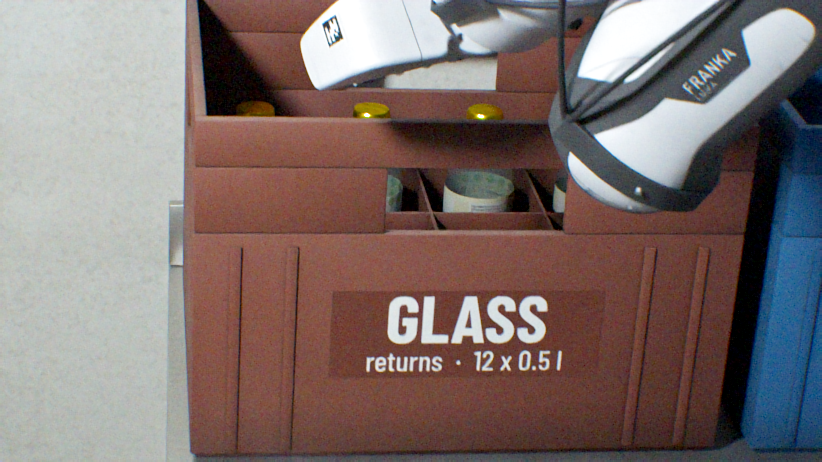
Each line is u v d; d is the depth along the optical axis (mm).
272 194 1321
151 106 1662
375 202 1334
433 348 1389
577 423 1432
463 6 1130
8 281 1717
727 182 1362
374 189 1329
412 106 1620
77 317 1740
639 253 1378
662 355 1417
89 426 1789
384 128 1311
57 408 1777
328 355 1380
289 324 1364
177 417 1461
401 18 1183
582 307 1390
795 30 932
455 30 1206
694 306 1400
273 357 1375
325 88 1212
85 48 1633
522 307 1384
